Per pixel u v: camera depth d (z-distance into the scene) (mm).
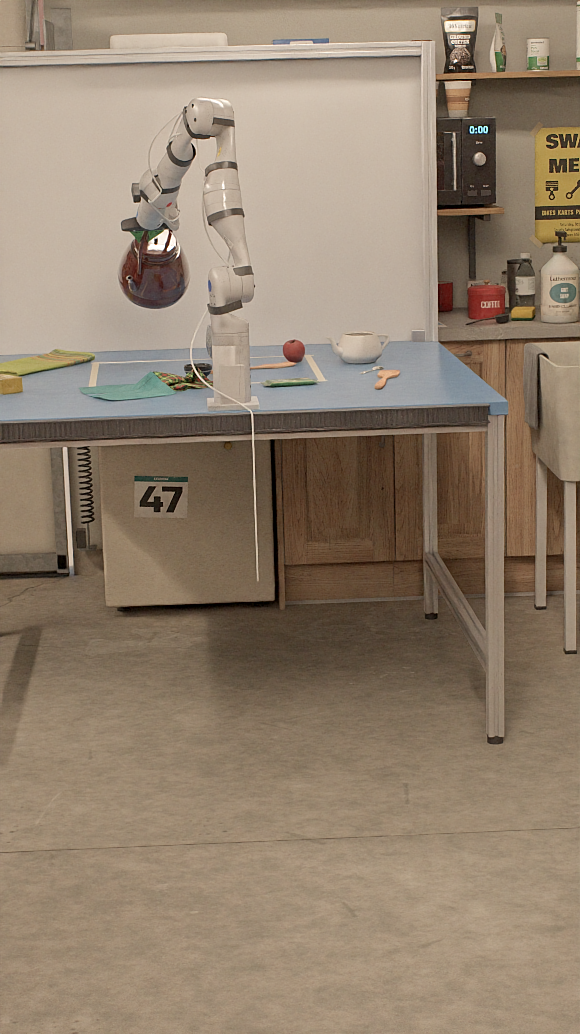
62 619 5974
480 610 5943
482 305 6003
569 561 5394
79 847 4107
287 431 4495
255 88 5515
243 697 5127
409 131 5571
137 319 5640
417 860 3985
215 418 4430
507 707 4980
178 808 4321
